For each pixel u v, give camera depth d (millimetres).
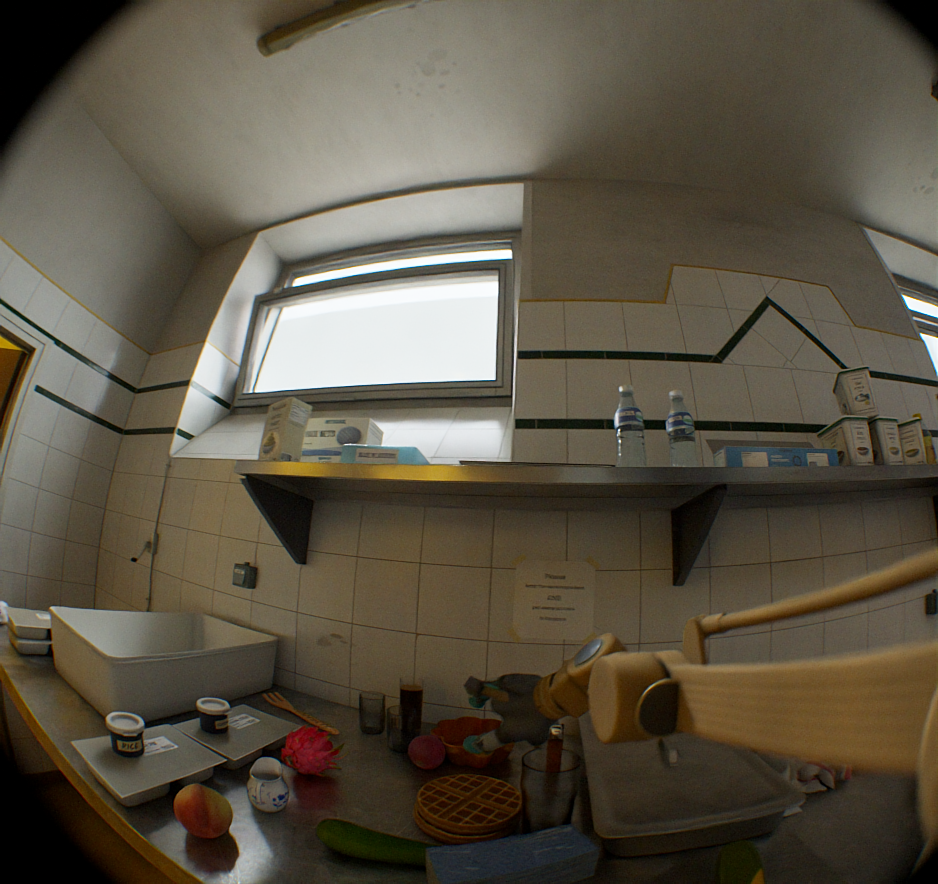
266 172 1363
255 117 1057
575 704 381
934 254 1207
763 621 235
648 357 1149
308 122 1152
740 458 733
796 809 423
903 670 83
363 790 479
